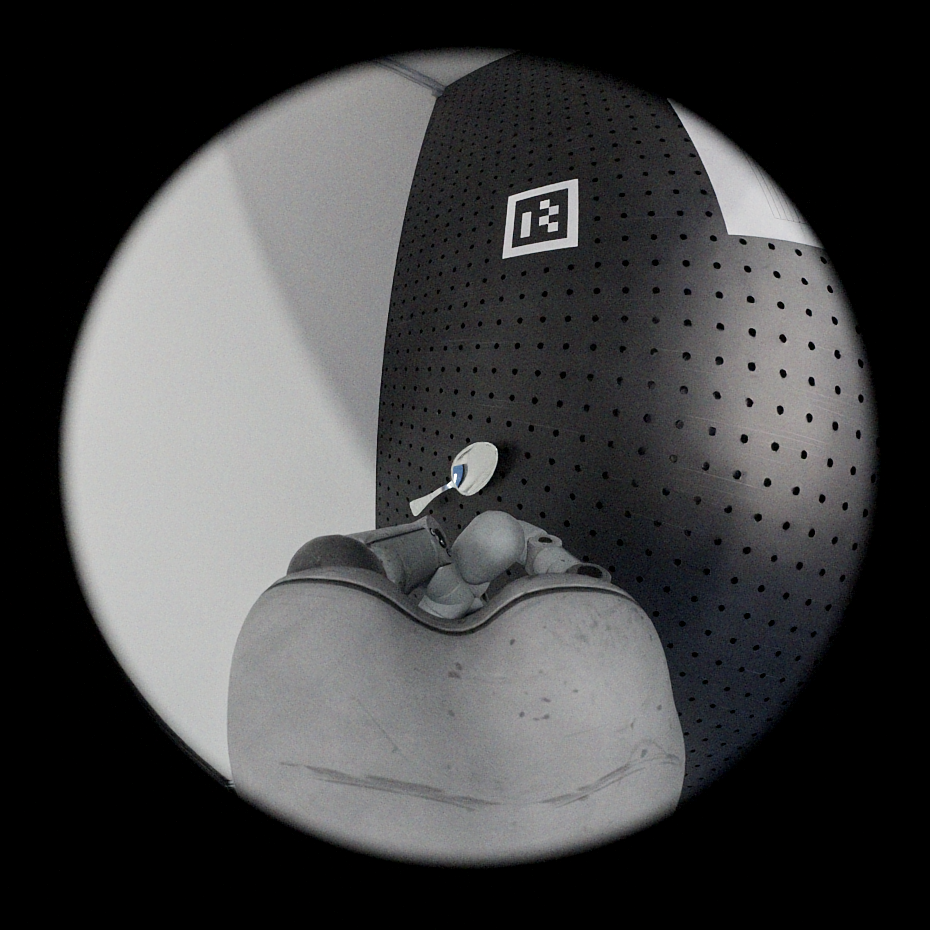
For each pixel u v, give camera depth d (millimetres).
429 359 364
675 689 178
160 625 226
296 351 339
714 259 143
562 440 254
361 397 426
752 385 143
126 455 194
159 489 234
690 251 154
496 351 293
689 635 177
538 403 267
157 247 154
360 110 244
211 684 279
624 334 206
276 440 347
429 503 385
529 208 243
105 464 169
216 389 274
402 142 324
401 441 417
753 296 129
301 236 291
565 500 256
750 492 150
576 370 238
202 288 224
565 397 248
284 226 269
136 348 180
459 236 317
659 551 200
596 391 228
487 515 122
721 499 166
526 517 286
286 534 378
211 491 290
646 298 188
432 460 374
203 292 227
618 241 193
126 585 189
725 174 105
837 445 96
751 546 148
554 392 255
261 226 247
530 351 267
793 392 120
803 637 101
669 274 171
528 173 234
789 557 124
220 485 298
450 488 355
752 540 148
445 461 357
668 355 185
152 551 227
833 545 95
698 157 114
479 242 292
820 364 100
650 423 201
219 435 288
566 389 247
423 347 370
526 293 262
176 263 185
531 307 260
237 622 326
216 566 301
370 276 383
